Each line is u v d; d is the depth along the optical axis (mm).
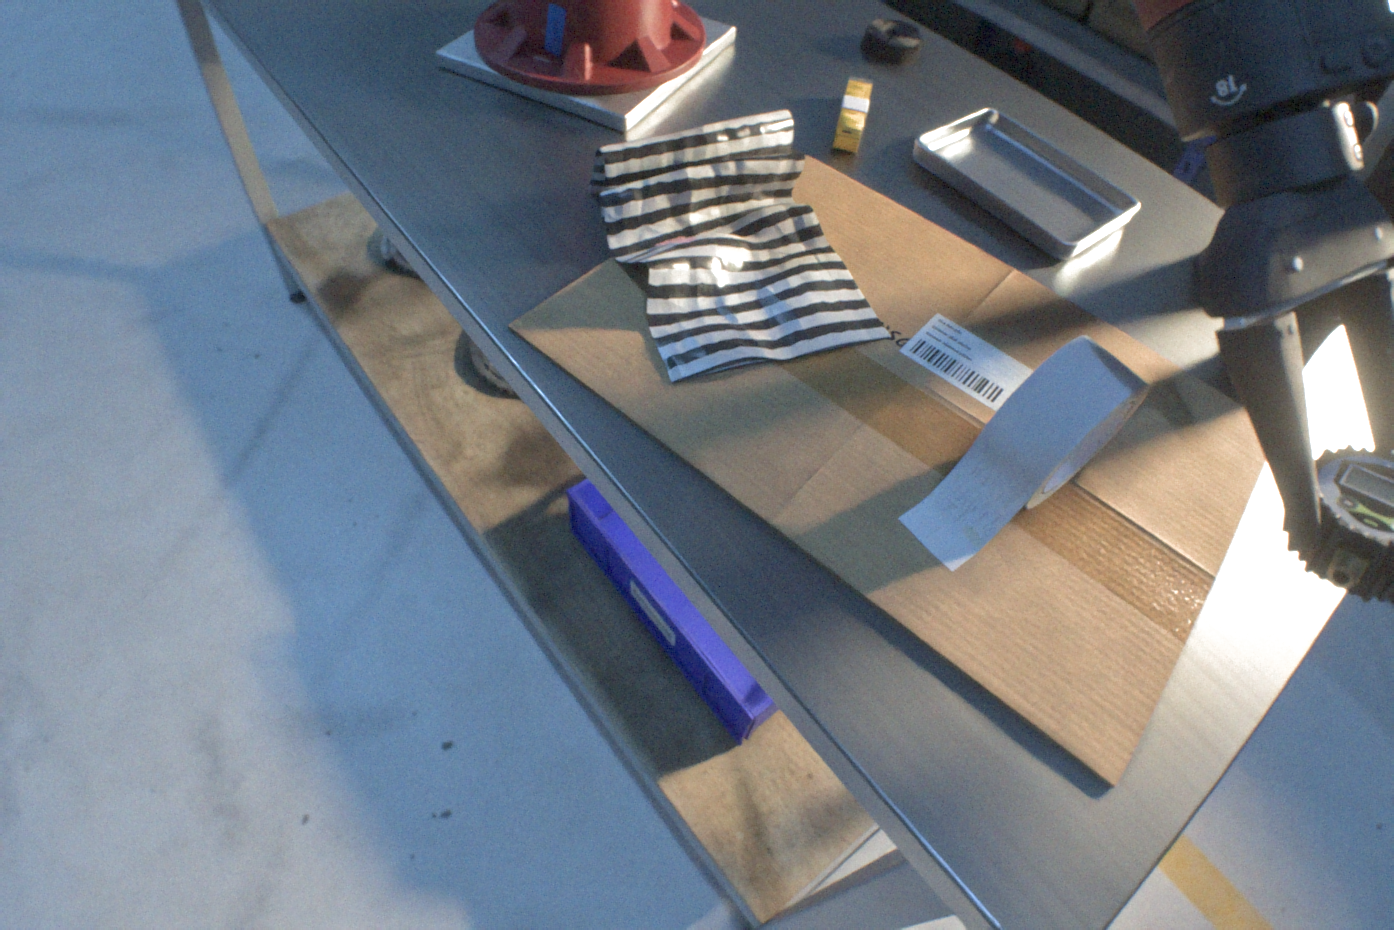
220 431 1517
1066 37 1603
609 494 447
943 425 468
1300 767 1260
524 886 1097
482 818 1147
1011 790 349
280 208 1924
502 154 603
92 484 1423
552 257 537
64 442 1473
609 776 1196
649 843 1144
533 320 495
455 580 1369
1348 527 314
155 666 1234
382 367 1344
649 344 490
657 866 1126
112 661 1231
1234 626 405
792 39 748
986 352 507
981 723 367
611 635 1090
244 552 1369
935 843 334
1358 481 338
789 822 962
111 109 2168
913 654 385
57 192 1929
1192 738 367
